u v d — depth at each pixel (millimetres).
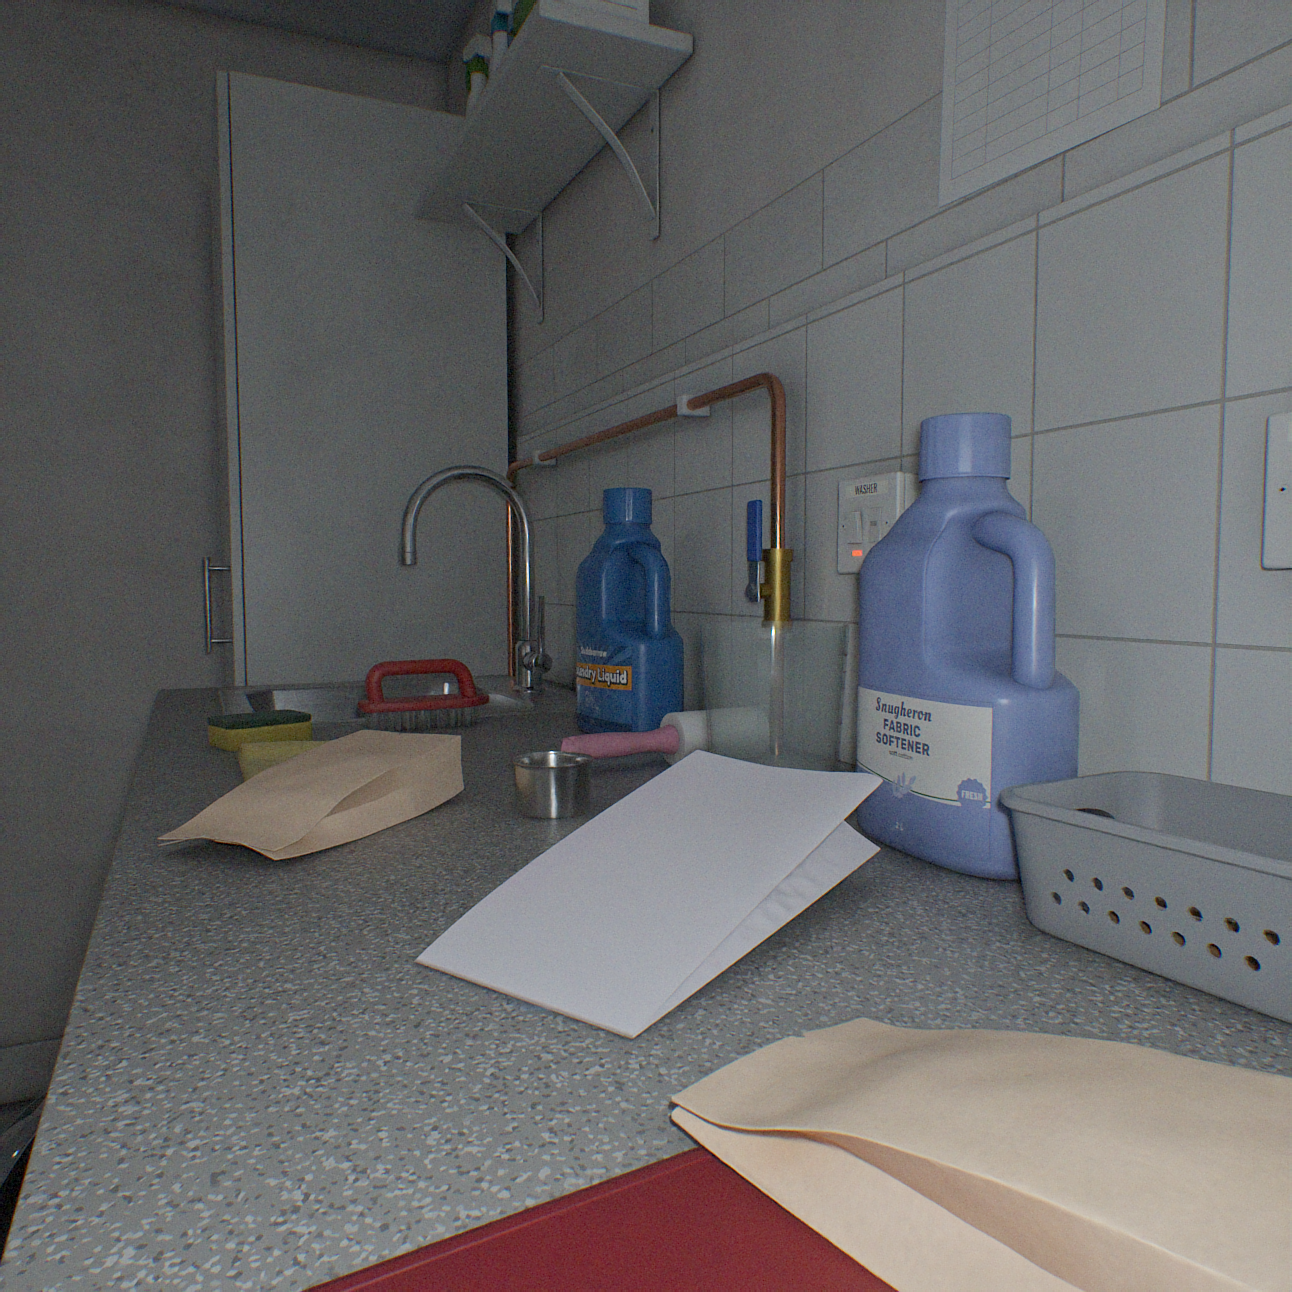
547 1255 263
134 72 2063
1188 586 629
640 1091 351
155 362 2112
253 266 1699
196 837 639
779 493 1006
